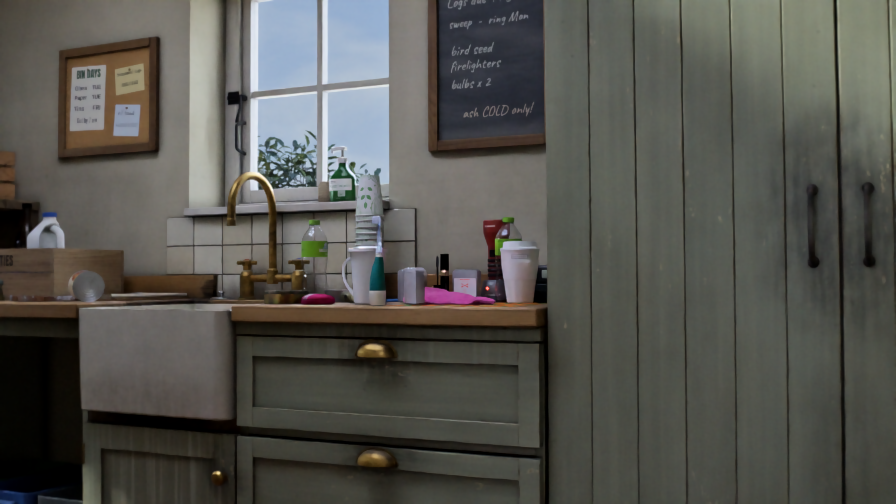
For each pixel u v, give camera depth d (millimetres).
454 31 2691
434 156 2719
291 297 2354
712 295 1877
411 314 2104
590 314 1979
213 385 2306
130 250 3174
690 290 1895
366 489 2172
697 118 1897
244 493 2301
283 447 2258
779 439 1818
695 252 1893
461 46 2681
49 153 3339
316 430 2221
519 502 2011
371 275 2189
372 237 2656
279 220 2922
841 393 1776
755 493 1834
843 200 1781
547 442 2028
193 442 2368
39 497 2657
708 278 1881
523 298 2279
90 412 2540
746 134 1857
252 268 2959
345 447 2188
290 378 2263
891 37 1753
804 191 1810
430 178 2722
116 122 3198
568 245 2001
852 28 1781
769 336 1831
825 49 1800
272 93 3186
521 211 2606
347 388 2199
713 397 1871
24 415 3228
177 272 3080
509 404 2034
